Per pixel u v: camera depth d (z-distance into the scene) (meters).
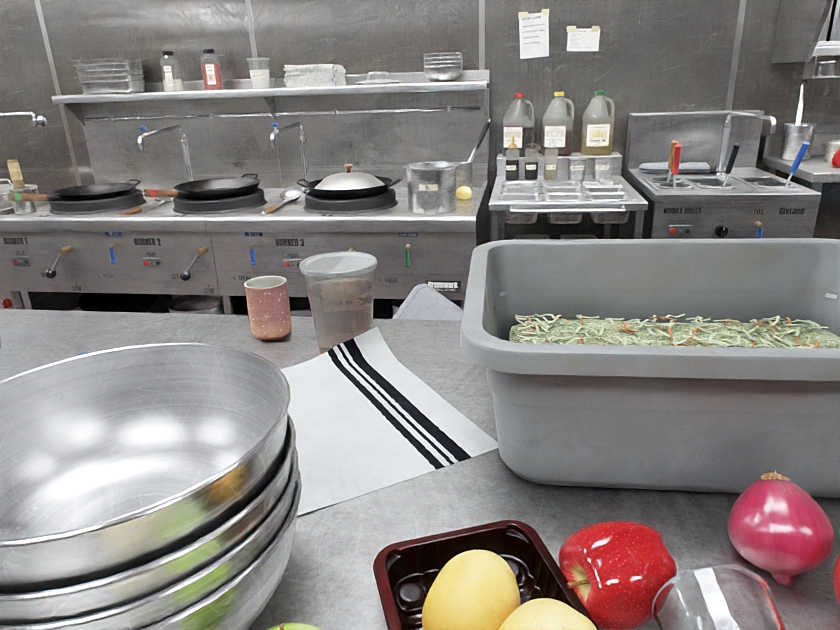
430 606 0.434
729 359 0.513
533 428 0.597
